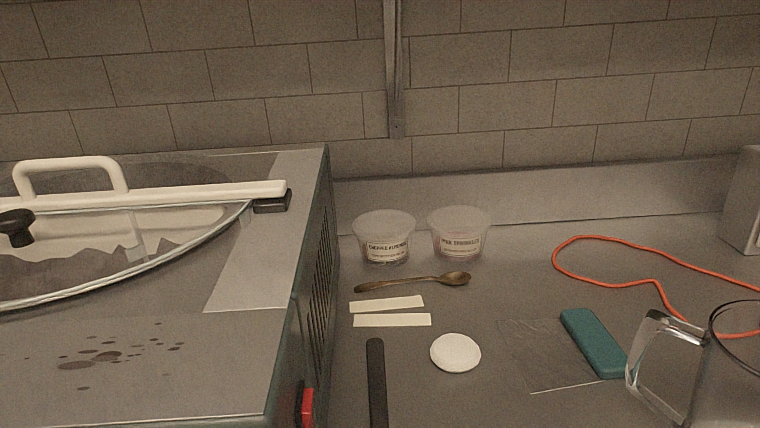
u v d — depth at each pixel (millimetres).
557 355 540
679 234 764
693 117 768
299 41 698
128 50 697
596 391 492
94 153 767
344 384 520
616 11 692
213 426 241
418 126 762
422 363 542
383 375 518
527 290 653
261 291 338
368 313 628
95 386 265
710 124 774
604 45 713
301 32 693
